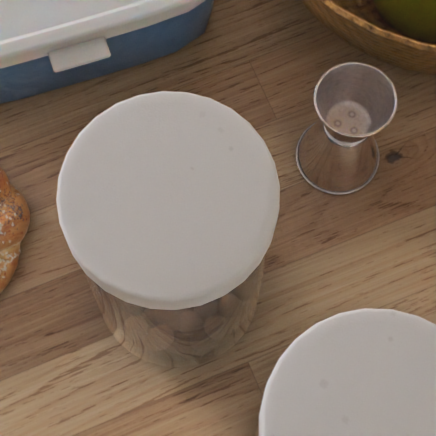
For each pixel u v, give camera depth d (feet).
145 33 1.845
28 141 1.919
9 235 1.776
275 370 1.274
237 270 1.316
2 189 1.806
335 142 1.758
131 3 1.776
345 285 1.825
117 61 1.918
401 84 1.958
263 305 1.812
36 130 1.927
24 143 1.918
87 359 1.780
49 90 1.943
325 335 1.287
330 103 1.761
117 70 1.956
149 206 1.345
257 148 1.374
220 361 1.779
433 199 1.879
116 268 1.317
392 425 1.250
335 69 1.698
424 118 1.934
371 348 1.281
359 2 1.988
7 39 1.751
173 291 1.307
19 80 1.860
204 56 1.980
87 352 1.785
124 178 1.359
